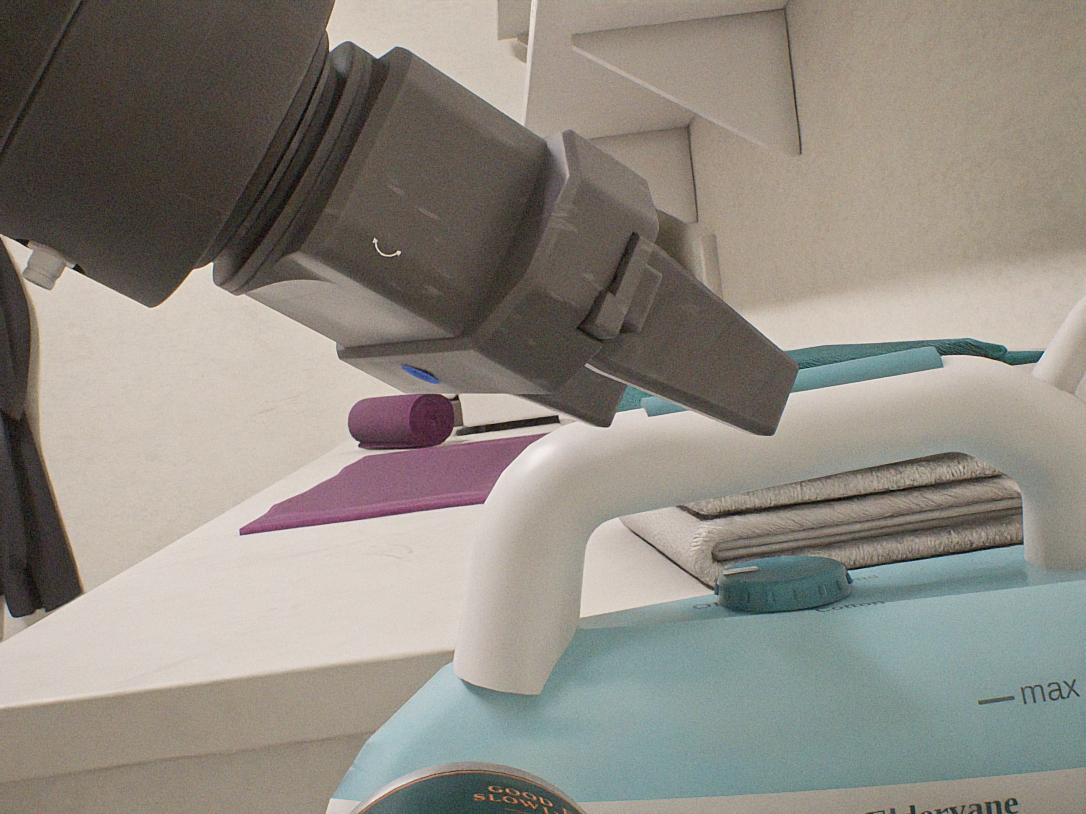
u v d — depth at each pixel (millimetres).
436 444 1788
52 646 656
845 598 375
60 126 224
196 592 772
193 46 227
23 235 247
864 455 375
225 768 554
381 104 248
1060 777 336
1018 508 618
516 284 247
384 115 247
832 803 343
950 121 832
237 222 253
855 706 347
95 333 2477
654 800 352
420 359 287
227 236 256
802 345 1320
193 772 553
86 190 232
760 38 1213
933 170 875
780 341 1421
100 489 2490
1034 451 374
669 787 352
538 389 266
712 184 1716
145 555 2498
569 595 375
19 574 2421
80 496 2490
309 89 251
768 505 591
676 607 392
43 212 237
